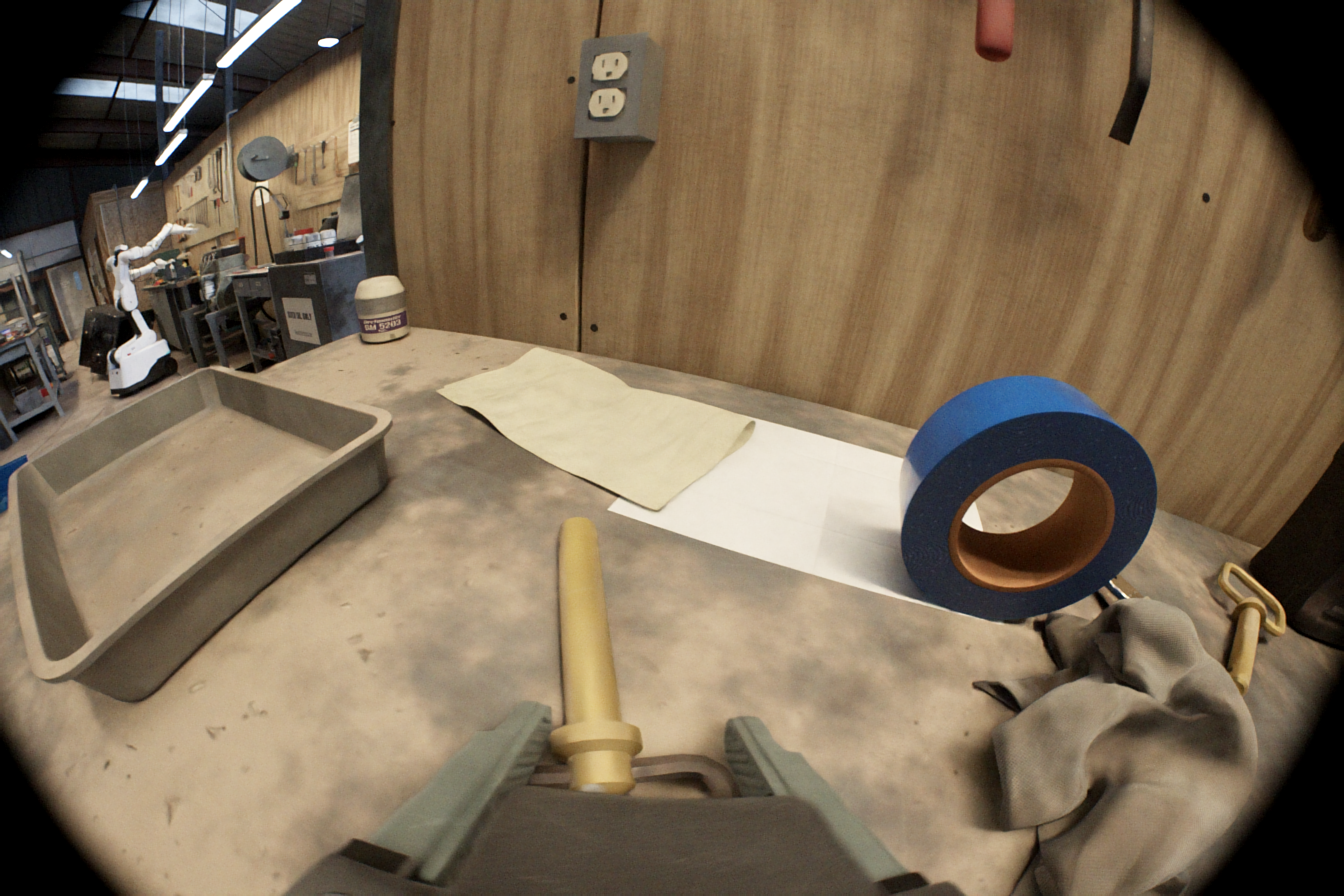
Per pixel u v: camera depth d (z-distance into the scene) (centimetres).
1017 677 15.3
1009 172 23.2
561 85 32.0
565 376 37.4
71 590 10.9
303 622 15.6
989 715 13.8
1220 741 5.6
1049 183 22.0
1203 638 14.6
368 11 29.6
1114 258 22.3
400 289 47.7
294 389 26.0
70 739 5.8
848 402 40.5
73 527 14.8
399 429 31.2
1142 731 8.4
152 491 20.1
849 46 22.3
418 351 46.9
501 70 32.3
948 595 19.0
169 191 275.8
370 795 10.0
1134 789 6.6
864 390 39.2
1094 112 16.5
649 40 24.7
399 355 45.6
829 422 37.7
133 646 8.8
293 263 152.6
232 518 19.9
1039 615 18.7
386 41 32.2
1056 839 7.6
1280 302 13.8
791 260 35.4
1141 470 11.6
